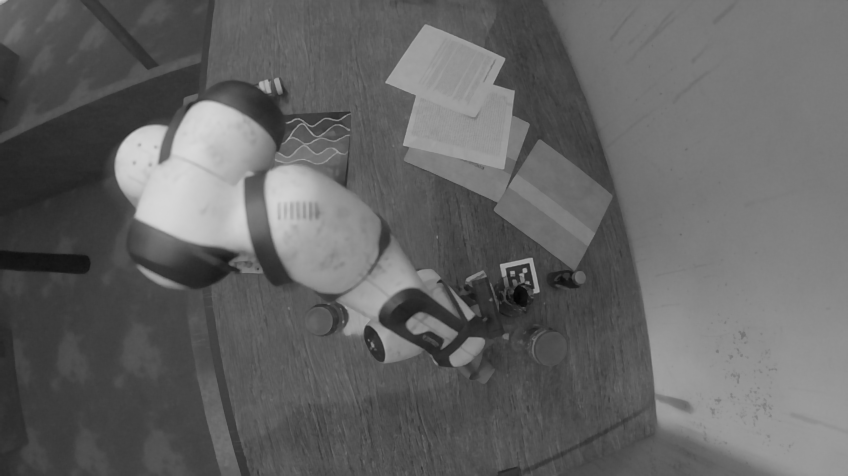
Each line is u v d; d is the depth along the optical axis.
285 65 0.981
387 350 0.564
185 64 3.038
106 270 4.447
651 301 0.943
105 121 3.340
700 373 0.743
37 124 2.824
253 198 0.274
